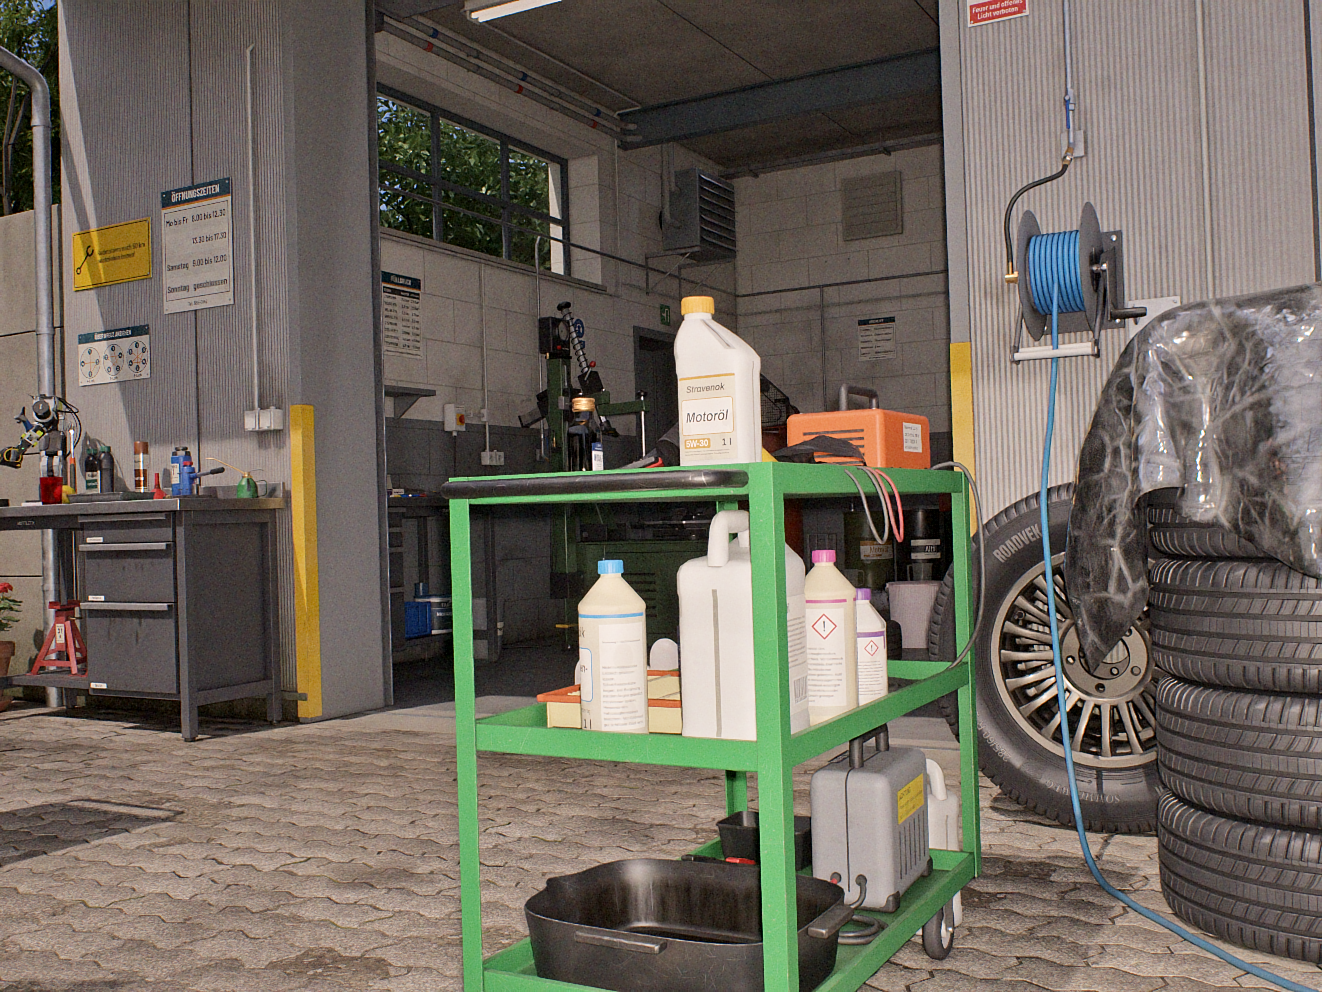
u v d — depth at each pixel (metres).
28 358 5.658
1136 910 2.284
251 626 4.747
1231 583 2.057
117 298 5.323
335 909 2.458
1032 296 3.230
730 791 2.334
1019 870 2.580
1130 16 3.366
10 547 5.724
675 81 8.267
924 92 7.897
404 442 6.820
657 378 9.910
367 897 2.537
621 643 1.578
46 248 5.454
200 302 5.069
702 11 7.121
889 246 9.834
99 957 2.215
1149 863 2.596
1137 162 3.358
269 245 4.892
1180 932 2.145
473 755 1.639
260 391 4.919
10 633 5.727
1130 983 1.952
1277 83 3.194
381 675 5.134
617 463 8.740
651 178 9.295
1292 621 1.982
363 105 5.152
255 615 4.766
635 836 2.953
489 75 7.464
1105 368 3.401
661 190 9.070
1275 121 3.197
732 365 1.482
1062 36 3.452
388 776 3.737
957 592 2.141
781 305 10.276
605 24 7.267
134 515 4.527
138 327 5.251
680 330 1.529
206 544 4.577
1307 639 1.976
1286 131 3.185
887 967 2.059
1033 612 2.906
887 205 9.794
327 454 4.910
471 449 7.326
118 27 5.316
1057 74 3.458
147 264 5.221
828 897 1.745
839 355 10.036
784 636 1.449
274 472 4.885
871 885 1.917
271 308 4.888
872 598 9.218
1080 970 2.014
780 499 1.452
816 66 8.066
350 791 3.550
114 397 5.333
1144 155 3.349
